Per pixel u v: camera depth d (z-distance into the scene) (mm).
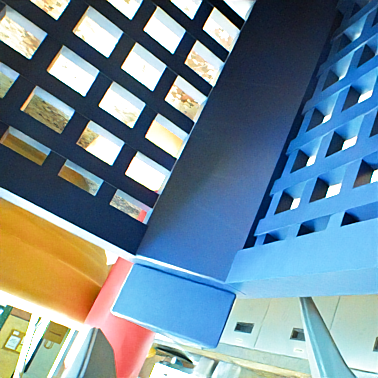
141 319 110
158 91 122
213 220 112
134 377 305
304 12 137
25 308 469
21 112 101
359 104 97
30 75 103
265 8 141
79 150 108
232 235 110
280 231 102
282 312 1976
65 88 107
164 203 117
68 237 311
